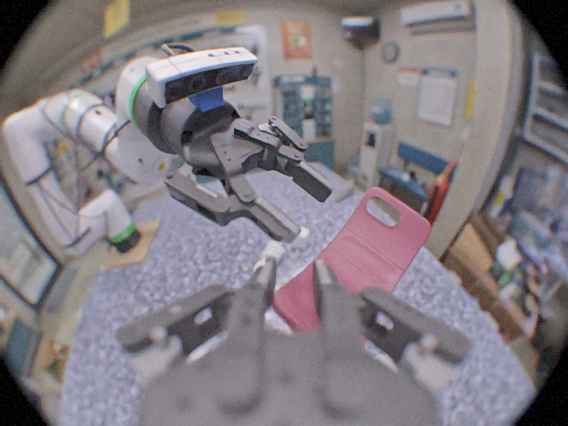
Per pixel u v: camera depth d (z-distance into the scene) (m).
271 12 1.224
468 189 0.409
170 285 0.439
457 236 0.557
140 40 0.944
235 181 0.116
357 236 0.148
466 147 0.374
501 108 0.190
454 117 1.047
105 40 0.707
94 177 1.594
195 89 0.094
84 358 0.180
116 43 0.811
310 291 0.116
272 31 1.400
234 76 0.111
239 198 0.112
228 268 0.493
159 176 0.271
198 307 0.062
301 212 0.698
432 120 1.317
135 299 0.384
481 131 0.294
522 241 0.359
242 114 1.951
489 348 0.145
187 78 0.080
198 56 0.082
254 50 1.409
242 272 0.479
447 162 1.254
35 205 0.878
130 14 0.613
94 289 0.385
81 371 0.144
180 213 0.770
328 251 0.146
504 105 0.175
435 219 0.655
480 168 0.341
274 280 0.116
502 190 0.481
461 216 0.459
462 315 0.252
